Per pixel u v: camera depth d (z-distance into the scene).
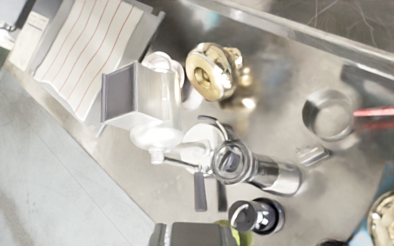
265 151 0.630
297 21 0.146
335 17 0.137
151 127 0.517
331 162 0.561
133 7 0.931
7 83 3.203
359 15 0.132
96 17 1.019
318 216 0.552
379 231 0.453
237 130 0.673
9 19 1.372
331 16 0.138
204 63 0.618
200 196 0.621
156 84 0.531
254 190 0.623
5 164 2.878
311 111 0.591
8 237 2.601
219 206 0.655
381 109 0.494
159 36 0.861
